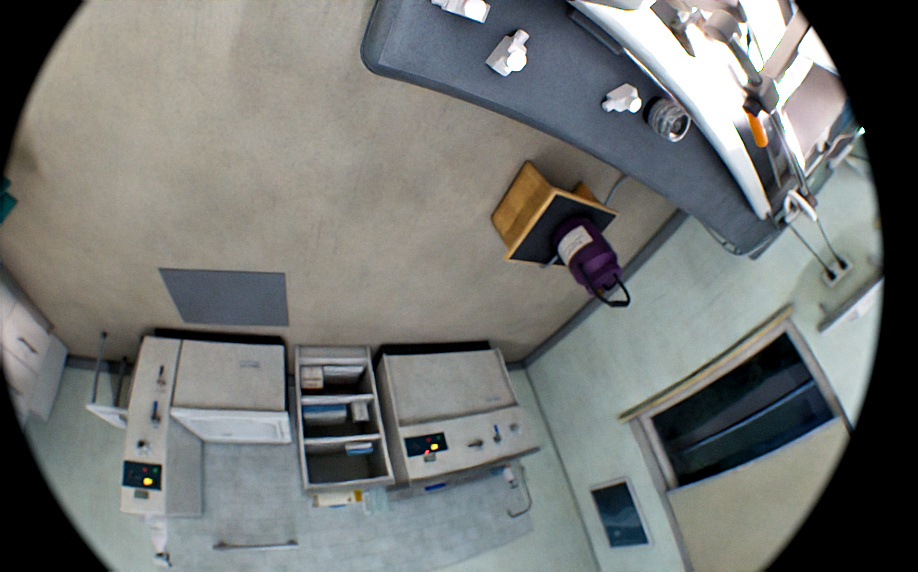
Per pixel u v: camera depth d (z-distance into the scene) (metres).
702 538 1.058
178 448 1.023
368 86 0.761
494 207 1.250
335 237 1.162
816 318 0.802
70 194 0.602
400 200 1.109
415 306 1.671
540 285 1.842
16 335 0.639
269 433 1.540
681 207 0.528
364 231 1.179
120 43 0.403
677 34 0.223
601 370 2.074
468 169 1.074
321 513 1.428
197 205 0.863
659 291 1.717
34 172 0.473
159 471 0.817
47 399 0.852
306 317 1.510
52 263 0.728
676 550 1.143
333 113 0.795
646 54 0.209
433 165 1.027
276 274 1.217
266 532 1.213
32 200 0.523
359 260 1.294
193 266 1.049
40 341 0.818
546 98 0.288
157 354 1.136
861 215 0.586
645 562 1.291
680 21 0.209
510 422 1.771
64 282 0.821
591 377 2.148
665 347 1.632
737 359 1.282
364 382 1.892
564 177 1.205
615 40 0.228
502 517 1.771
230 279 1.161
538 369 2.689
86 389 1.147
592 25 0.215
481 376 1.986
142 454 0.819
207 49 0.531
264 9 0.513
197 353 1.261
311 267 1.250
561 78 0.271
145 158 0.667
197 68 0.556
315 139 0.841
